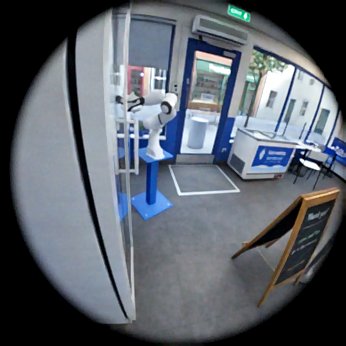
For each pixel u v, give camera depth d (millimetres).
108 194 341
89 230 380
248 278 1314
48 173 281
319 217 937
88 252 422
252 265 1435
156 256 1417
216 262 1436
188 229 1752
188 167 3073
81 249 409
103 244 436
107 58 244
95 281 513
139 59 2131
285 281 1075
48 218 331
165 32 2019
